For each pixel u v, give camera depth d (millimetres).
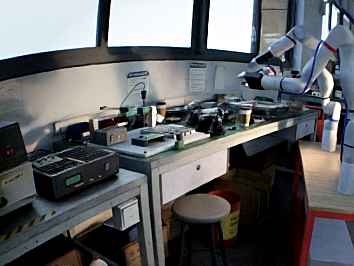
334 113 1886
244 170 2484
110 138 1219
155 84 1951
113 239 1621
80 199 875
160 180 1156
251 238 2154
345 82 1172
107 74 1576
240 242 2101
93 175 962
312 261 1517
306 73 1244
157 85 1970
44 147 1370
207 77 2416
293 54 3755
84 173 925
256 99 2542
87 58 1409
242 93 2966
